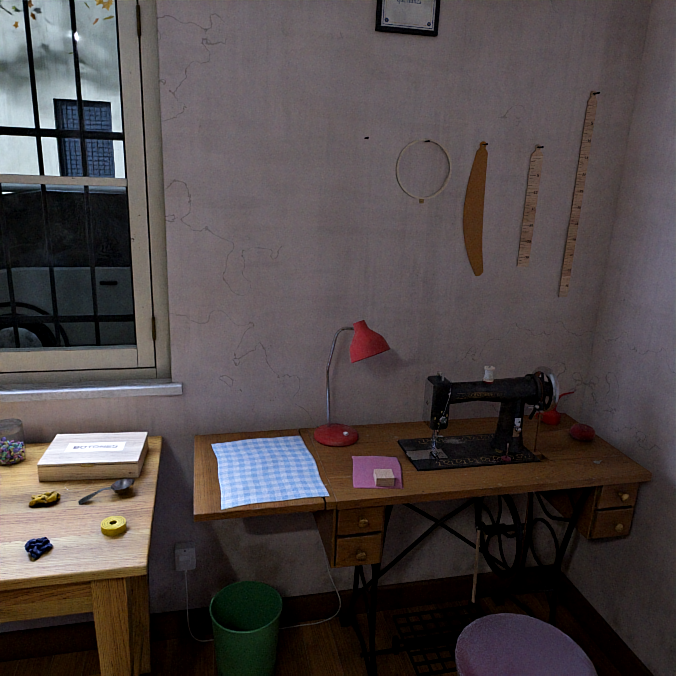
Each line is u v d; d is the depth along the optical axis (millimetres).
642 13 1733
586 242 1908
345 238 1728
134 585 1735
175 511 1858
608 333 1948
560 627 2096
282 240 1689
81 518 1324
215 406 1788
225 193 1618
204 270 1664
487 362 1955
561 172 1819
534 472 1612
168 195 1587
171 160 1563
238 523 1920
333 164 1660
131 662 1324
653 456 1766
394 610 2143
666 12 1675
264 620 1895
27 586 1136
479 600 2211
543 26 1679
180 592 1946
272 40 1535
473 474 1588
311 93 1593
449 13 1613
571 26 1697
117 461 1482
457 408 1980
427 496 1490
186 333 1704
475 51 1657
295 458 1632
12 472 1502
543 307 1942
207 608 1978
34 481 1465
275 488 1479
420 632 1918
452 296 1858
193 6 1473
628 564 1883
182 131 1549
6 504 1365
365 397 1892
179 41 1488
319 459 1635
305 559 2018
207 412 1787
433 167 1726
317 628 2045
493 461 1653
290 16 1528
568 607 2177
